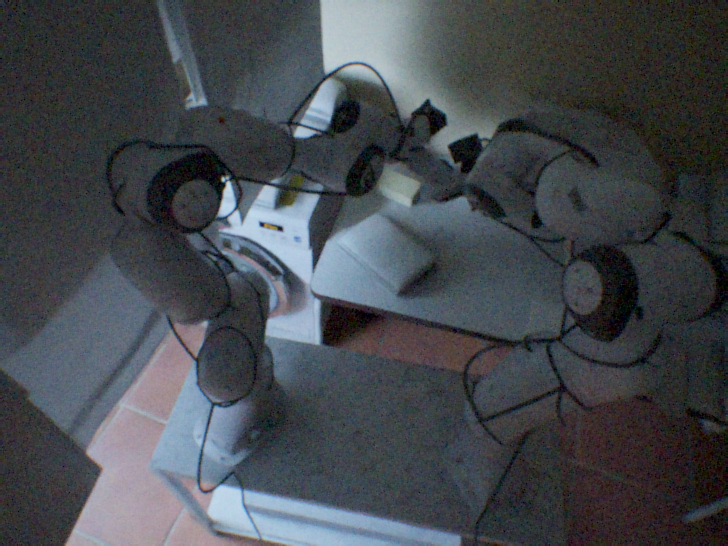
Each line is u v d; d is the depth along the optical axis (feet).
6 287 2.359
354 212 5.356
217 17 3.081
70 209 2.557
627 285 1.941
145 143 2.481
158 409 6.414
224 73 3.345
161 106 2.917
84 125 2.455
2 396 2.020
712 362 4.400
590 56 4.838
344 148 3.135
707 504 6.009
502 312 4.651
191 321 2.706
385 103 5.800
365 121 3.074
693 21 4.400
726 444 6.476
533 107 4.752
